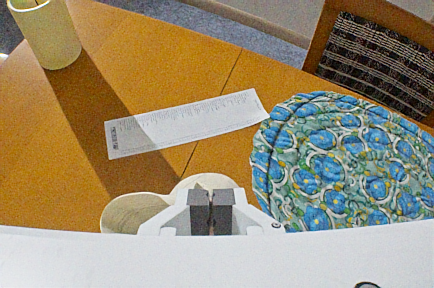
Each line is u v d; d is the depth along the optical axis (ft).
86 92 1.685
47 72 1.724
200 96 1.756
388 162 1.678
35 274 0.212
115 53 1.847
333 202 1.523
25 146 1.480
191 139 1.616
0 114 1.550
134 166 1.509
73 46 1.703
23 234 0.261
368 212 1.508
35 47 1.544
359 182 1.586
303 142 1.674
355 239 0.263
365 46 2.179
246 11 5.364
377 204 1.541
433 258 0.226
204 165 1.557
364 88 2.442
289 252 0.251
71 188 1.411
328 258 0.241
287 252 0.252
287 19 5.132
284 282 0.217
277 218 1.445
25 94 1.632
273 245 0.262
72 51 1.714
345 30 2.147
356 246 0.253
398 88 2.303
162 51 1.892
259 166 1.566
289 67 1.949
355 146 1.703
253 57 1.952
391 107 2.446
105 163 1.497
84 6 2.040
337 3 2.044
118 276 0.221
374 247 0.249
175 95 1.740
